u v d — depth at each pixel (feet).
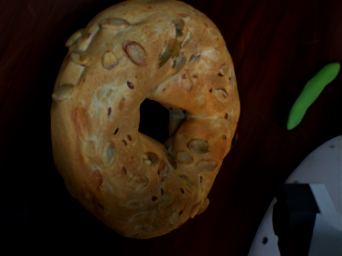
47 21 0.659
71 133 0.622
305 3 0.960
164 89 0.702
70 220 0.732
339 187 0.941
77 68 0.626
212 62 0.714
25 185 0.553
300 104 0.963
